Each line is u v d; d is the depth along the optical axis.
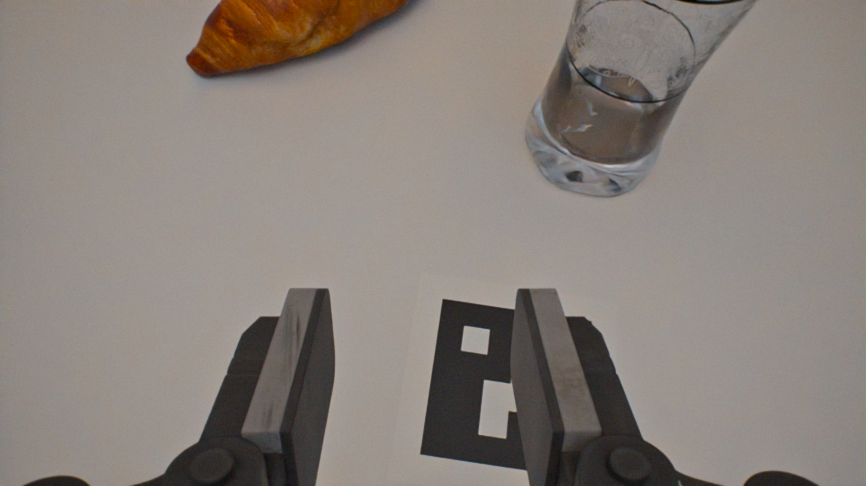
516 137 0.344
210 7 0.373
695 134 0.353
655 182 0.337
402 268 0.306
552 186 0.332
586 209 0.327
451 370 0.285
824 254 0.323
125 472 0.258
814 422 0.285
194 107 0.340
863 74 0.380
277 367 0.094
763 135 0.355
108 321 0.286
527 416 0.105
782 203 0.336
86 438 0.263
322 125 0.340
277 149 0.332
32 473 0.256
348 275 0.303
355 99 0.349
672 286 0.310
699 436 0.279
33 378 0.273
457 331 0.293
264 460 0.078
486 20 0.381
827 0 0.407
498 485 0.264
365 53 0.364
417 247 0.311
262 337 0.106
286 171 0.326
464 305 0.299
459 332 0.293
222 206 0.315
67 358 0.277
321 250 0.307
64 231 0.304
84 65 0.348
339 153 0.333
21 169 0.317
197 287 0.295
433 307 0.298
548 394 0.090
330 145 0.335
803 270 0.319
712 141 0.351
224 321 0.289
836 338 0.303
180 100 0.342
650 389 0.287
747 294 0.311
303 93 0.349
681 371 0.291
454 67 0.364
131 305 0.290
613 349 0.294
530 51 0.372
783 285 0.314
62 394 0.270
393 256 0.308
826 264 0.321
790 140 0.355
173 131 0.333
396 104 0.349
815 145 0.354
